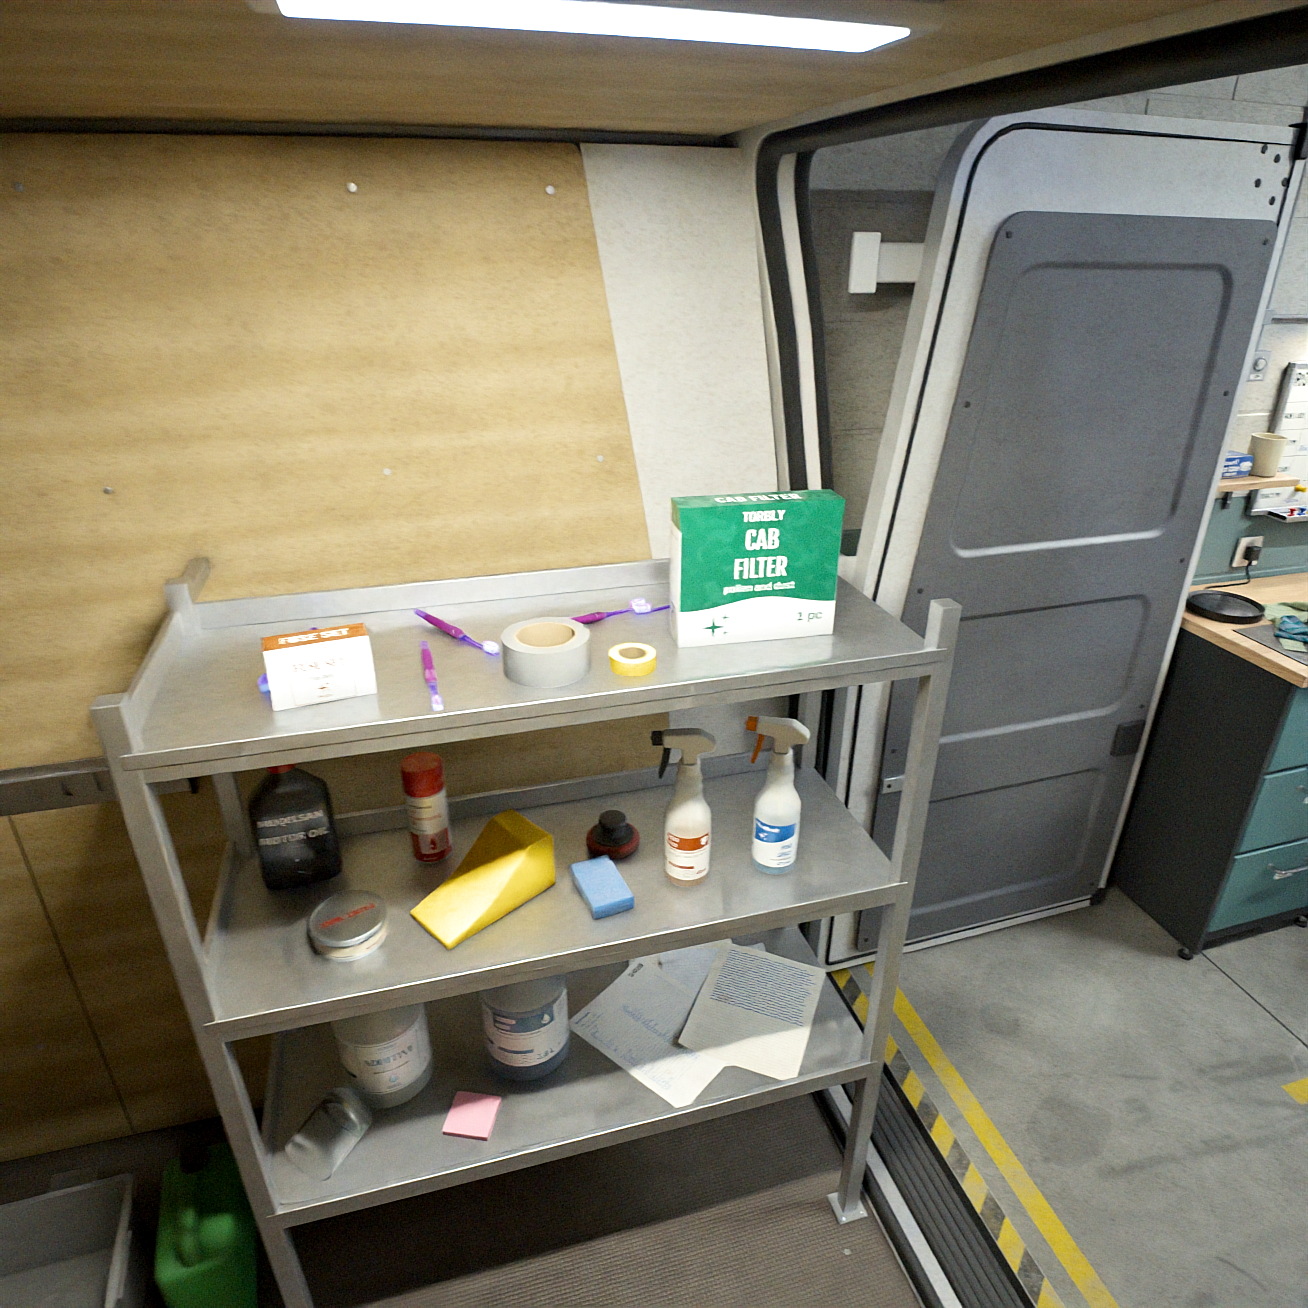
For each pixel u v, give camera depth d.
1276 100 1.869
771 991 1.679
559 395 1.389
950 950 2.348
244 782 1.576
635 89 0.859
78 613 1.354
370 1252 1.631
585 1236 1.664
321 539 1.402
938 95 0.818
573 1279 1.592
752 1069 1.523
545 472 1.450
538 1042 1.464
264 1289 1.567
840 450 1.925
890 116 0.896
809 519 1.176
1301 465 2.312
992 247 1.562
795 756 1.671
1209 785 2.185
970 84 0.774
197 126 1.141
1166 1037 2.086
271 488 1.338
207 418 1.261
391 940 1.254
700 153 1.259
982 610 1.896
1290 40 0.497
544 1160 1.382
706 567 1.173
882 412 1.915
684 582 1.175
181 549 1.348
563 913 1.307
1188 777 2.246
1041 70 0.689
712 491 1.554
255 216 1.147
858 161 1.678
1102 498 1.881
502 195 1.217
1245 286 1.753
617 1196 1.736
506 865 1.295
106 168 1.075
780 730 1.301
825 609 1.240
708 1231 1.674
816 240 1.719
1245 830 2.119
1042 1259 1.624
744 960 1.752
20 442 1.207
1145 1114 1.899
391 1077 1.418
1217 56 0.543
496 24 0.509
